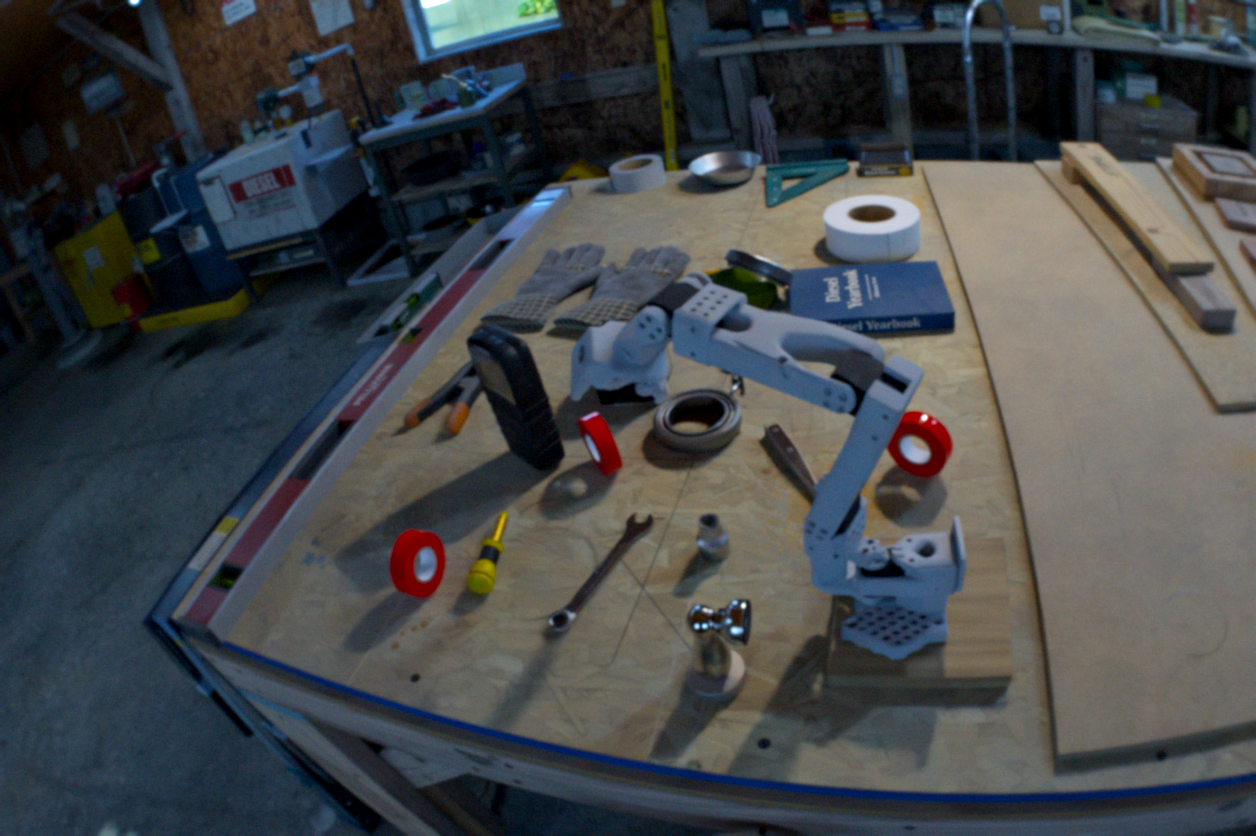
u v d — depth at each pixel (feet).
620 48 11.836
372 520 2.740
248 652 2.293
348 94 13.276
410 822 3.302
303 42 12.597
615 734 1.828
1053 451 2.231
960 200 3.910
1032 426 2.350
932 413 2.584
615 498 2.581
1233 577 1.609
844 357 1.493
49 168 15.897
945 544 1.745
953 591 1.733
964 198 3.925
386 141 11.328
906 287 3.154
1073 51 8.807
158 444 10.282
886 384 1.443
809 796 1.621
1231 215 2.995
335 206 13.108
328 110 13.584
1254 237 2.887
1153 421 2.205
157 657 6.431
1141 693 1.461
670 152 12.183
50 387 14.464
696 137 12.474
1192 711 1.355
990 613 1.797
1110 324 2.705
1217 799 1.202
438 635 2.217
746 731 1.760
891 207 3.653
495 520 2.609
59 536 8.760
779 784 1.629
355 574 2.510
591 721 1.874
